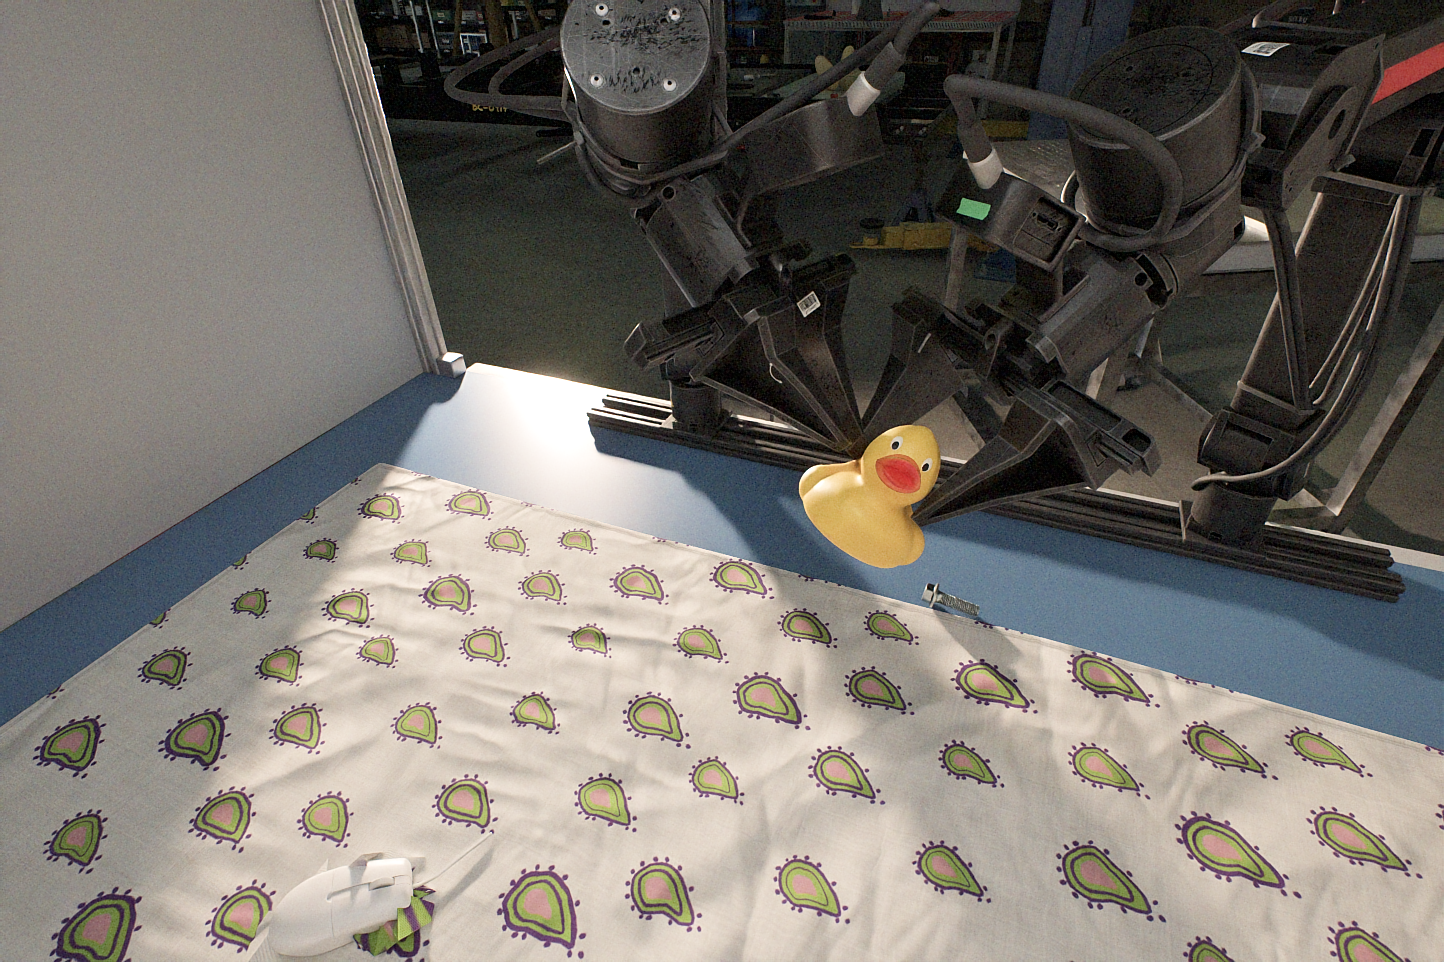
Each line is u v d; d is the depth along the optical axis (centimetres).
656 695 60.9
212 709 60.8
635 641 65.8
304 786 54.9
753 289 34.5
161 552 77.5
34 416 67.5
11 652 66.5
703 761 55.9
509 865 49.8
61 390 68.9
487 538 78.0
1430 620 65.9
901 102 446.6
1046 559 73.6
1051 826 51.1
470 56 617.9
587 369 269.6
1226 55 28.1
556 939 45.9
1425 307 298.1
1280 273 49.5
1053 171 175.1
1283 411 60.7
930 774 54.6
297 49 82.4
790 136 29.9
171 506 80.5
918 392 40.7
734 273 34.3
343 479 87.8
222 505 84.0
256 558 76.2
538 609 69.3
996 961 44.4
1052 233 30.4
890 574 72.3
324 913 45.0
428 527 79.7
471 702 60.8
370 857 49.5
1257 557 69.7
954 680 61.5
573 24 29.7
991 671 62.2
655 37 29.7
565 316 310.1
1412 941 44.8
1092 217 33.9
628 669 63.2
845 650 64.4
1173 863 48.9
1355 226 52.0
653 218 36.3
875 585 71.1
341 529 79.8
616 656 64.4
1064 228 30.5
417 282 101.7
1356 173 52.5
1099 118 25.1
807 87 33.7
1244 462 64.4
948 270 220.2
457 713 59.9
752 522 79.4
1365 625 65.6
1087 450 32.1
